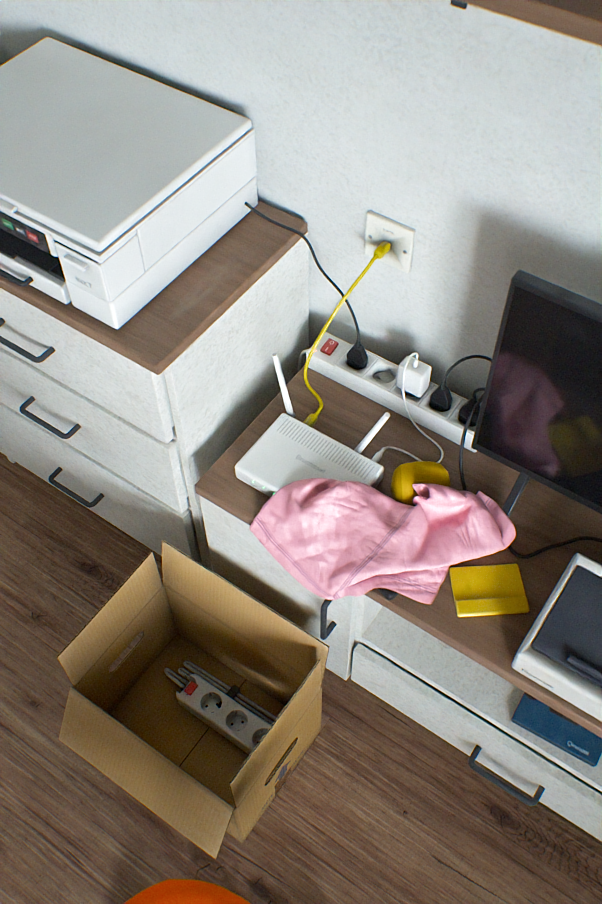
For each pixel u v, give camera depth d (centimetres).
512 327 110.4
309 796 156.7
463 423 141.2
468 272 129.5
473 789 157.0
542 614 118.8
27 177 122.0
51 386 150.8
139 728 163.7
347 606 136.0
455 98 111.0
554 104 103.8
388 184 127.0
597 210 110.0
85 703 146.4
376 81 116.2
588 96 100.7
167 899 107.6
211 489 137.2
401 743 161.9
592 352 105.6
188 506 156.8
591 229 112.4
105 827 154.0
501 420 123.6
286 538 131.4
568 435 117.8
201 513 157.5
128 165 123.3
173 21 129.9
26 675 170.5
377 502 129.8
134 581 148.6
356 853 151.1
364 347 155.8
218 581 146.9
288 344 155.1
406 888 147.8
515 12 79.0
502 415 122.8
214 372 137.3
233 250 136.5
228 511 136.6
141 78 136.0
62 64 138.5
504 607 124.0
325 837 152.6
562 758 134.2
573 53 98.3
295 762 157.6
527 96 105.1
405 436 142.7
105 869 150.1
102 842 152.6
